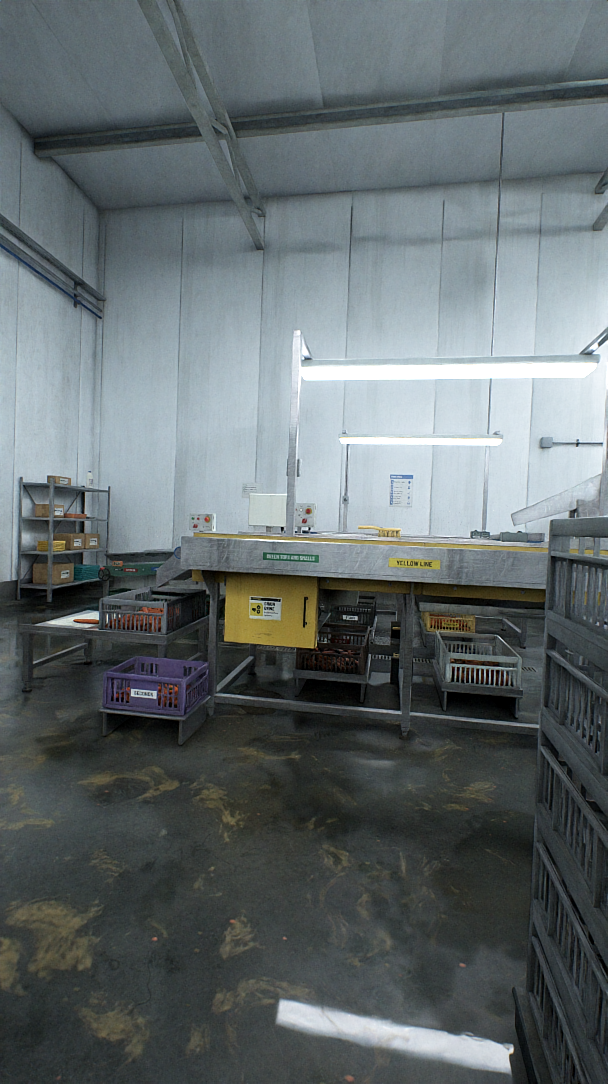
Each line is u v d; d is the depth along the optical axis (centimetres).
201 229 688.2
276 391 674.7
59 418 646.7
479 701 296.8
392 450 650.1
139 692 226.7
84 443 701.1
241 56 470.5
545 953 90.0
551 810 96.6
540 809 95.6
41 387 611.6
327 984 110.0
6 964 111.8
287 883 140.4
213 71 487.3
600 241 603.7
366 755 221.0
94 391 719.1
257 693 295.0
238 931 123.3
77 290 671.8
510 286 621.9
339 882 141.6
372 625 435.3
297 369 244.1
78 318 676.4
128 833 160.0
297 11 427.3
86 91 515.8
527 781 203.3
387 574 219.4
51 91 517.5
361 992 108.4
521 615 229.6
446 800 186.7
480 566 212.7
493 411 628.1
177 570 267.7
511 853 157.3
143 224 702.4
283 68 481.3
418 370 267.6
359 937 122.9
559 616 89.9
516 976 113.7
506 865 151.5
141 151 597.2
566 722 87.0
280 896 135.4
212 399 690.1
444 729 253.1
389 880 143.2
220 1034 98.4
